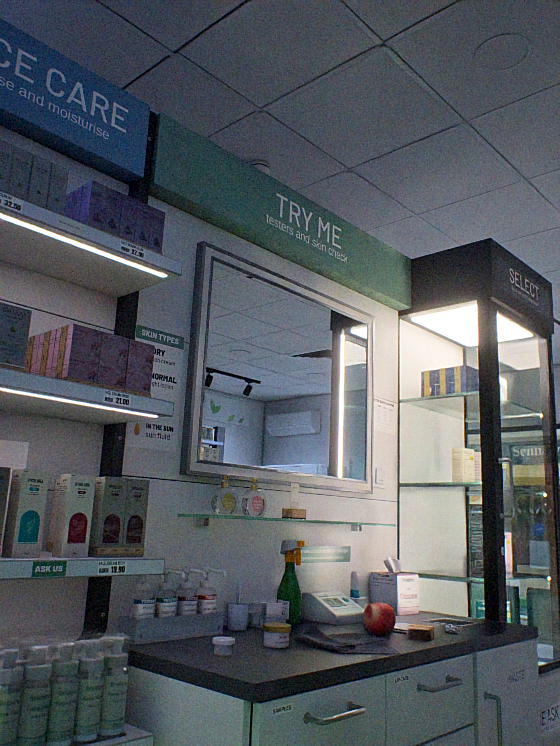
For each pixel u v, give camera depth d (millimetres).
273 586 1864
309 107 2786
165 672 1271
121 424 1508
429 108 2759
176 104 2805
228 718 1140
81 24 2371
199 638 1524
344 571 2105
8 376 1110
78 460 1467
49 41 2463
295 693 1201
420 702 1475
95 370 1274
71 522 1187
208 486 1733
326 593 1936
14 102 1393
